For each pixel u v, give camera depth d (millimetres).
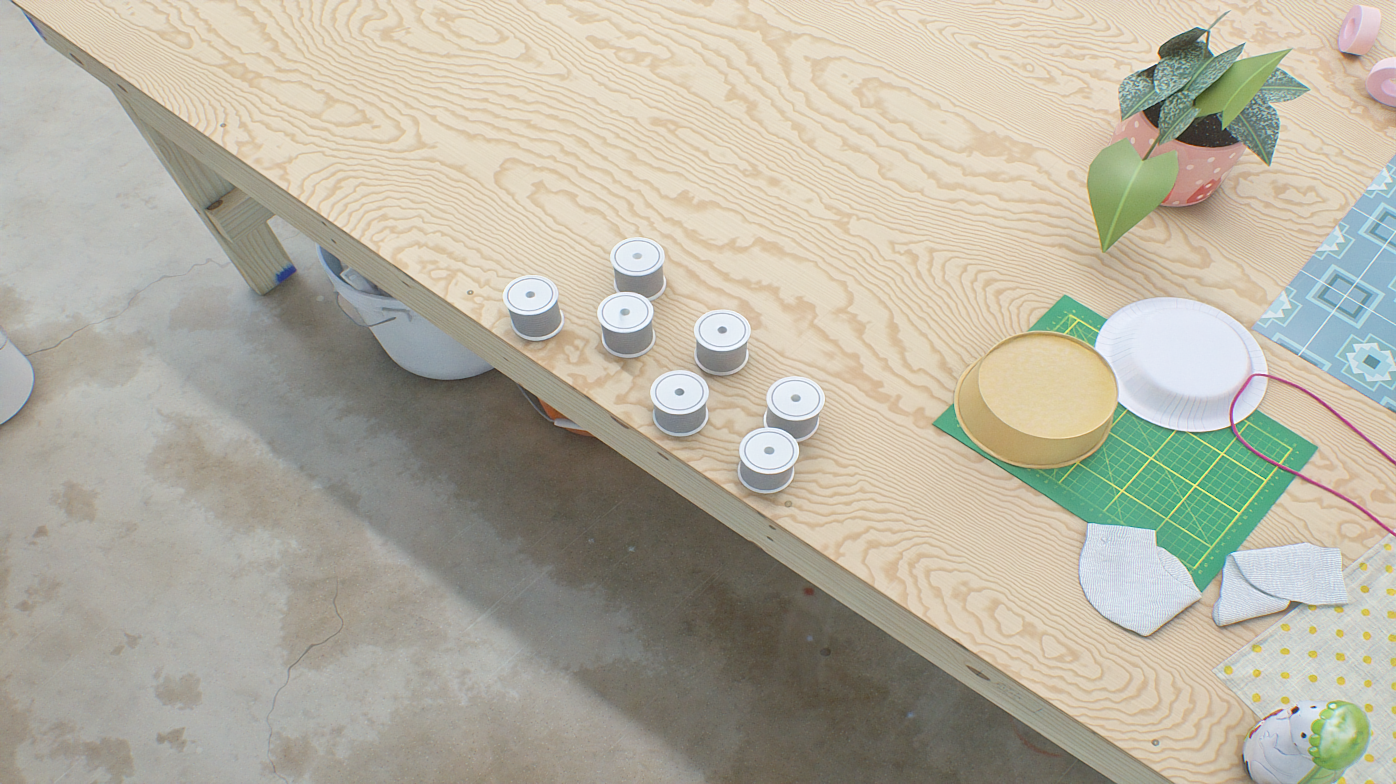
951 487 1118
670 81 1362
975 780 1830
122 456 2078
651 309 1137
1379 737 999
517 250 1241
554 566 1997
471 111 1335
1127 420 1153
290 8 1418
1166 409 1150
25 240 2310
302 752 1829
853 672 1916
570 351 1183
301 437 2105
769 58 1383
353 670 1899
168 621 1929
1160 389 1141
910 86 1366
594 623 1950
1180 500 1111
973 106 1353
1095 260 1249
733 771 1833
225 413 2126
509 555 2005
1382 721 1007
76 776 1794
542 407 2145
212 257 2295
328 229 1309
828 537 1091
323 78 1359
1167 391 1139
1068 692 1021
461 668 1906
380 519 2032
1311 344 1202
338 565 1988
